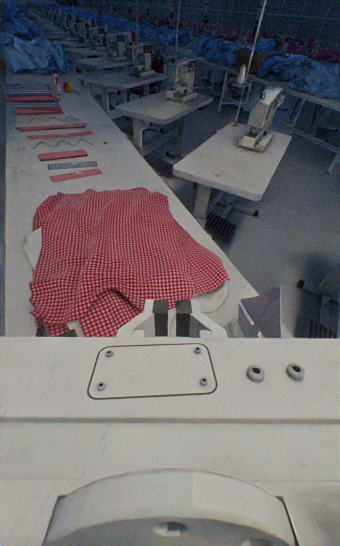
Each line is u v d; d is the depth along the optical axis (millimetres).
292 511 53
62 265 766
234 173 1420
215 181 1329
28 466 63
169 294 713
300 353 97
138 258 803
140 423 73
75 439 69
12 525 51
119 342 102
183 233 981
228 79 5916
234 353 97
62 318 657
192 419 73
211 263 818
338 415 74
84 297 664
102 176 1261
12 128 1612
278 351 98
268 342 103
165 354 96
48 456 65
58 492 56
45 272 762
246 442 69
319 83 3360
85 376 86
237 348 99
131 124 3859
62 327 656
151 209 1030
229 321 716
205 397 79
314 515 50
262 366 91
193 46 5597
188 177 1387
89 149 1483
